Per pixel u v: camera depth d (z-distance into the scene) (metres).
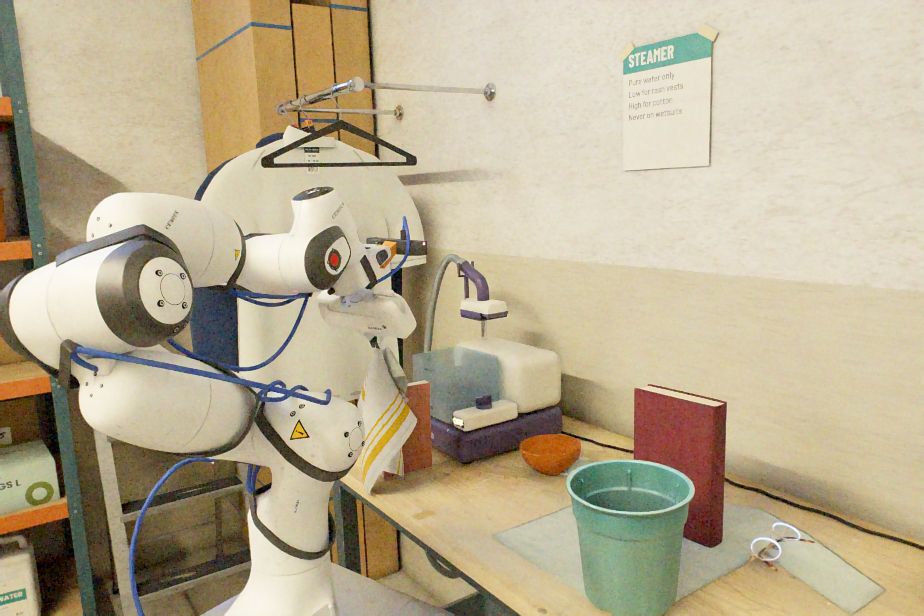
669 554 0.882
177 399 0.754
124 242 0.722
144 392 0.724
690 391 1.399
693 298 1.365
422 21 2.031
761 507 1.196
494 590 1.012
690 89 1.307
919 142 1.007
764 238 1.226
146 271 0.675
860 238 1.092
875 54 1.041
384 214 1.996
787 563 1.016
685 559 1.035
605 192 1.523
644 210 1.439
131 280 0.664
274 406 0.935
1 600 2.048
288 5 2.105
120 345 0.697
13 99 1.860
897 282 1.055
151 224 0.764
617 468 1.000
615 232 1.513
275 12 2.086
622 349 1.538
